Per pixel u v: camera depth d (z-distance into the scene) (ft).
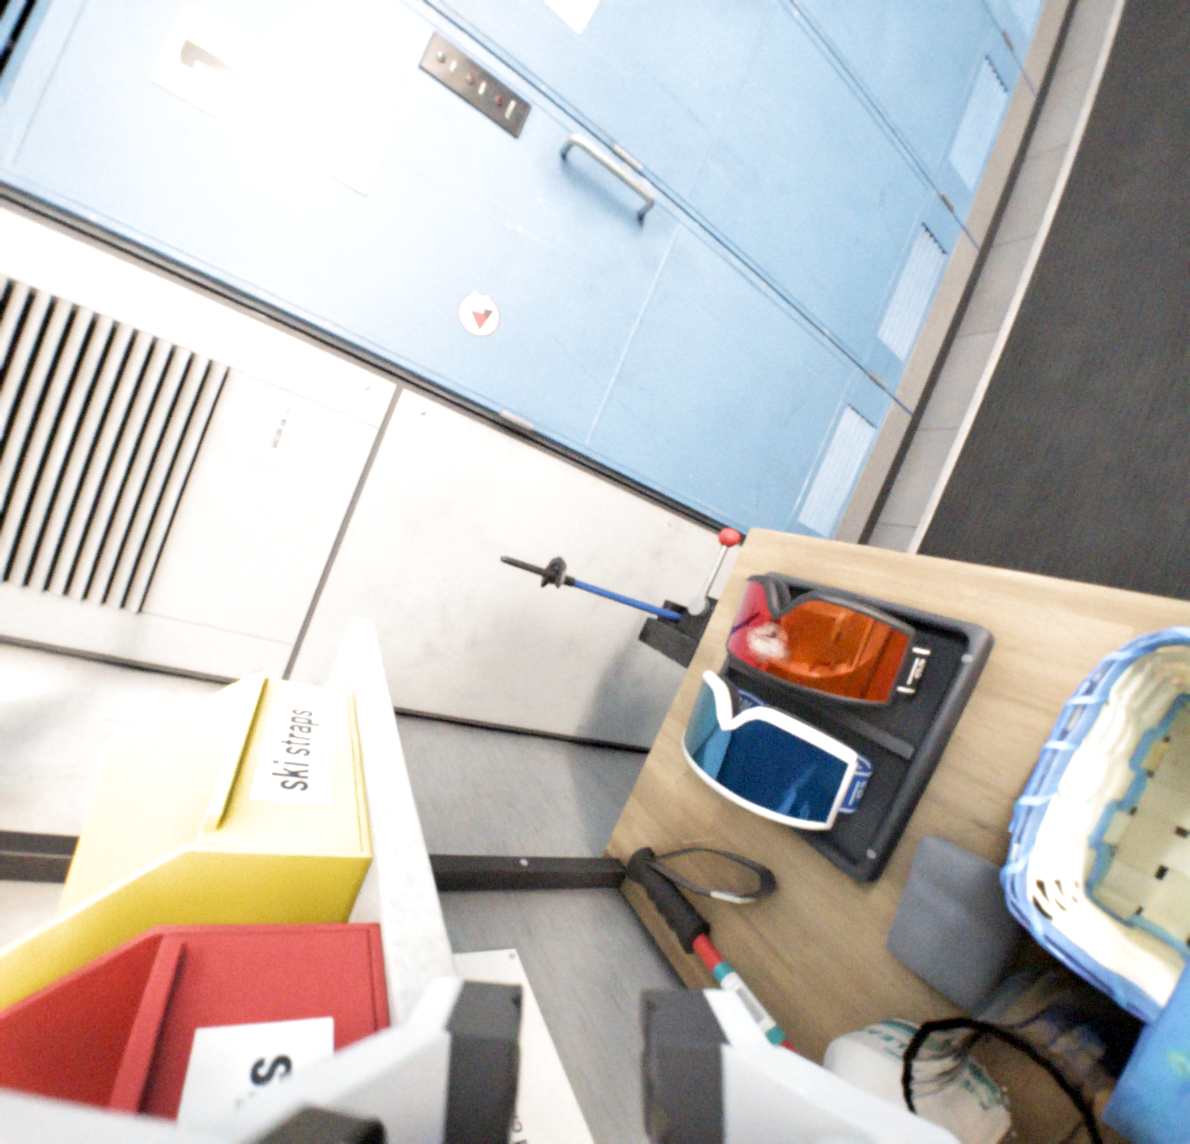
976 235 3.814
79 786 1.520
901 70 3.138
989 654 1.176
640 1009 0.234
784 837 1.479
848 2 2.851
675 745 1.978
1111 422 3.102
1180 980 0.392
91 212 1.753
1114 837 0.870
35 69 1.584
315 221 2.055
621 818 2.093
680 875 1.721
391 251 2.199
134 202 1.798
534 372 2.601
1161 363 2.948
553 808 2.506
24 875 1.101
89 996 0.374
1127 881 0.846
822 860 1.364
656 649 2.484
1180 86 3.177
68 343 1.868
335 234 2.096
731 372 3.118
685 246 2.786
